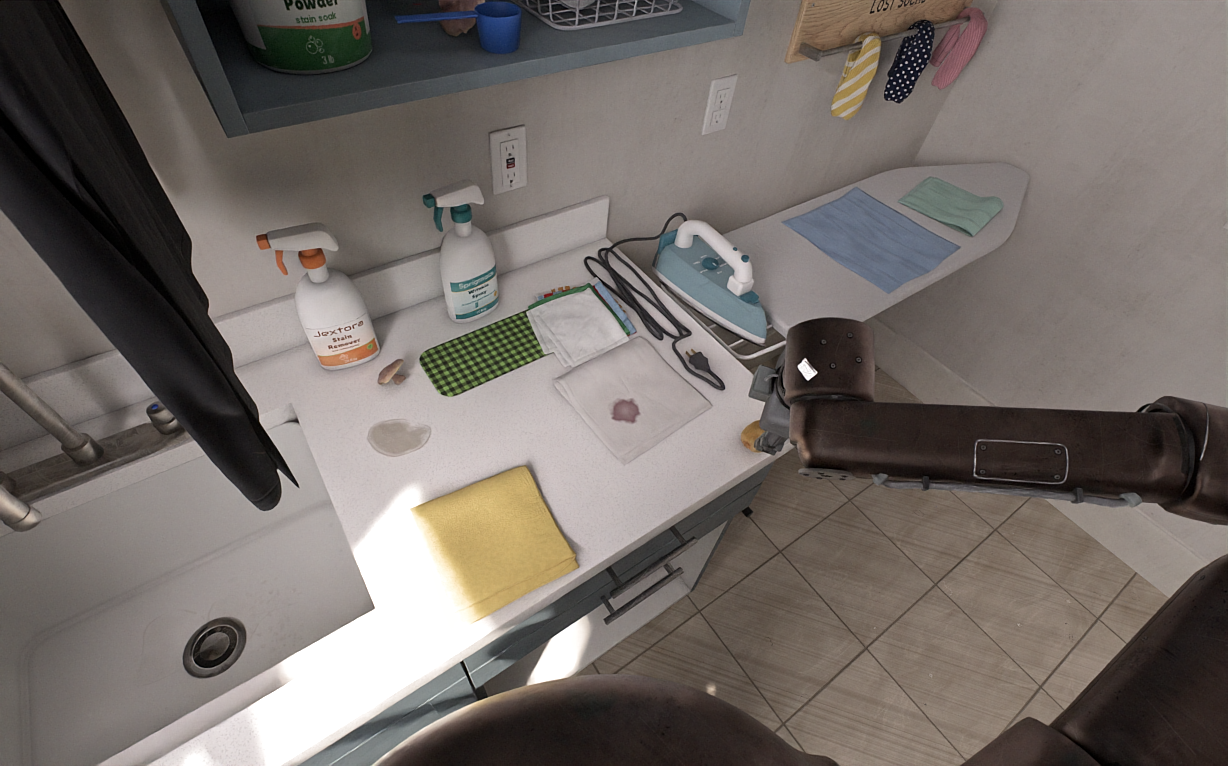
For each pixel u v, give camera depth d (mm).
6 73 217
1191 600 367
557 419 923
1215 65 1263
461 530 777
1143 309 1538
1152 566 1756
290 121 512
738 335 1114
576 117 1022
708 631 1598
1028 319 1789
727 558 1742
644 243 1372
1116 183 1483
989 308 1876
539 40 639
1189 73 1300
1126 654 373
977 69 1642
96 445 799
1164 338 1525
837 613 1654
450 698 872
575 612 951
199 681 899
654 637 1578
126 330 295
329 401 917
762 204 1550
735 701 1488
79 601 927
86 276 268
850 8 1210
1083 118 1487
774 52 1193
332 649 715
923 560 1780
